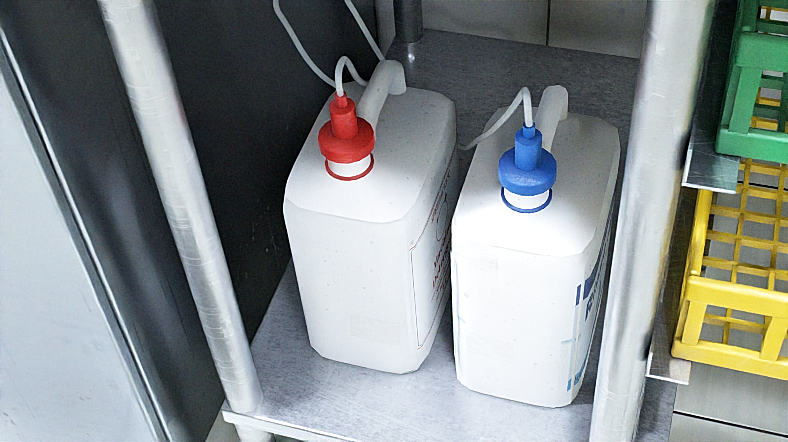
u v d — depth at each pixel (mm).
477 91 1431
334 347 1142
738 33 666
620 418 934
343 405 1128
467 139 1374
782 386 1342
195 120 1049
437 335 1179
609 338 863
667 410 1102
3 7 733
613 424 942
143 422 1078
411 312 1072
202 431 1208
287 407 1131
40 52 783
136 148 946
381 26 1599
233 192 1171
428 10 1551
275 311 1214
